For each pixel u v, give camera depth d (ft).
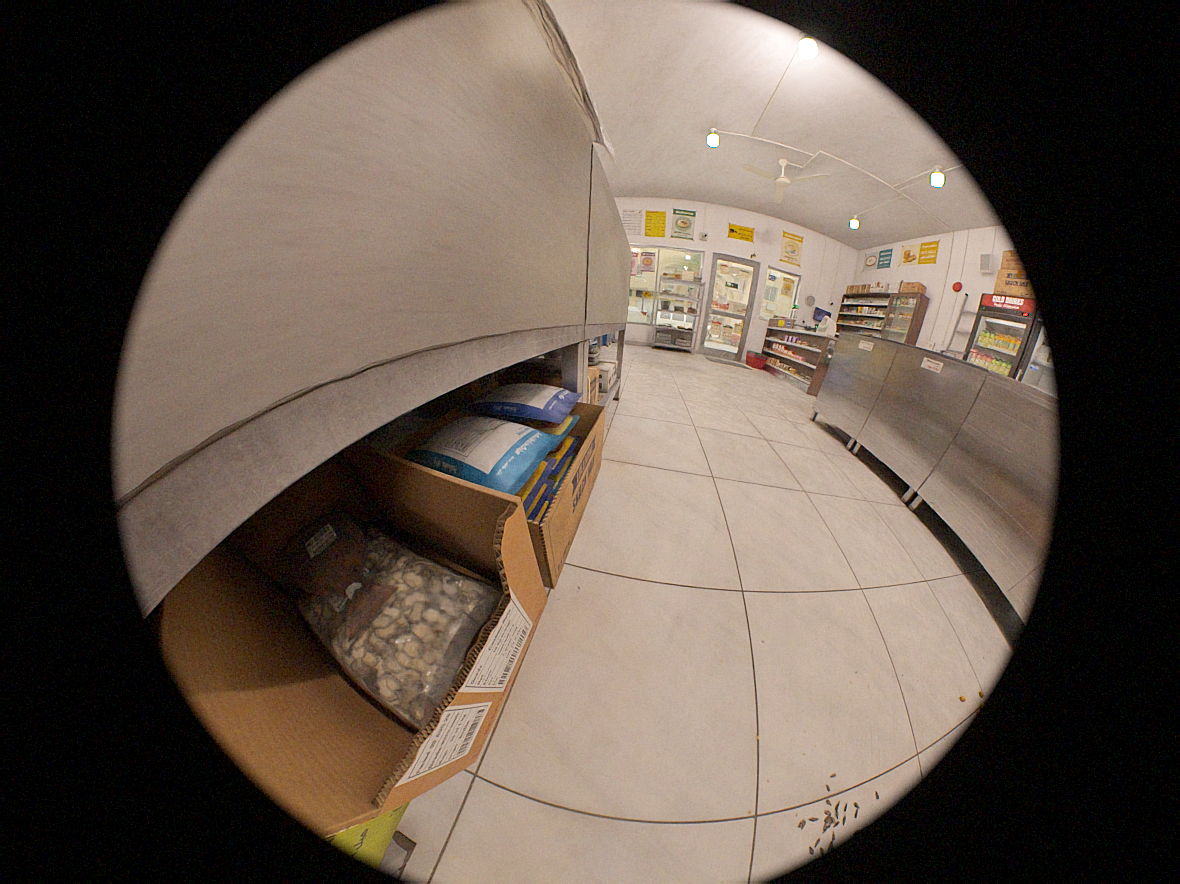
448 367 0.458
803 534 1.695
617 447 3.032
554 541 0.845
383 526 1.135
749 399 5.528
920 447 1.567
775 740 0.441
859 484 2.311
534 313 0.766
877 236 3.818
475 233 0.385
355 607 0.410
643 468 2.650
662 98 2.196
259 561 0.385
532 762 0.504
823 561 1.392
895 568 1.060
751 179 4.989
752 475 2.557
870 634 0.712
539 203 0.554
